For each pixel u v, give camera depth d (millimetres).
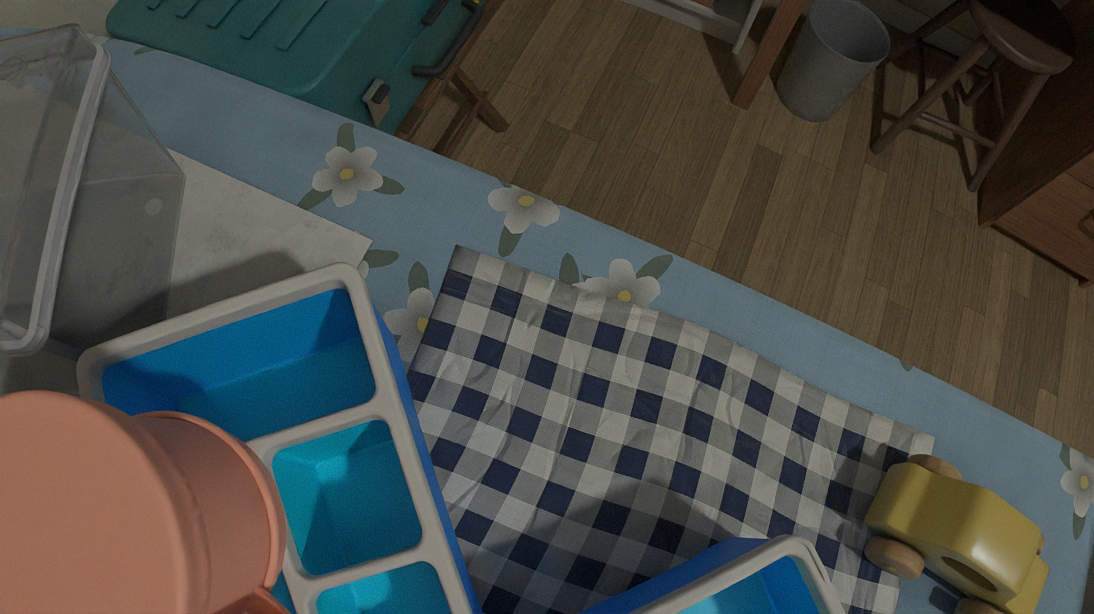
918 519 265
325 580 215
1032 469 313
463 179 361
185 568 131
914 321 1301
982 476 312
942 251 1360
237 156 364
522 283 341
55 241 220
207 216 349
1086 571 295
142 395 270
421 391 321
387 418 230
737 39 1471
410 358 327
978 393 1250
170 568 129
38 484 130
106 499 131
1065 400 1248
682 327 335
